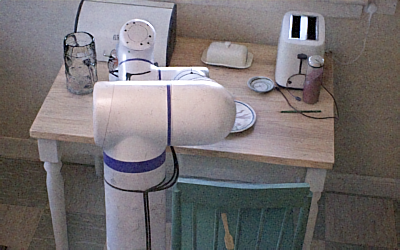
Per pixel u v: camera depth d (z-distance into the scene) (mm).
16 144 3477
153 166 1542
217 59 2830
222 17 2958
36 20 3072
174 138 1505
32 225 3173
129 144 1501
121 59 2100
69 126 2516
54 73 3223
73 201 3297
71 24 3063
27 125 3418
